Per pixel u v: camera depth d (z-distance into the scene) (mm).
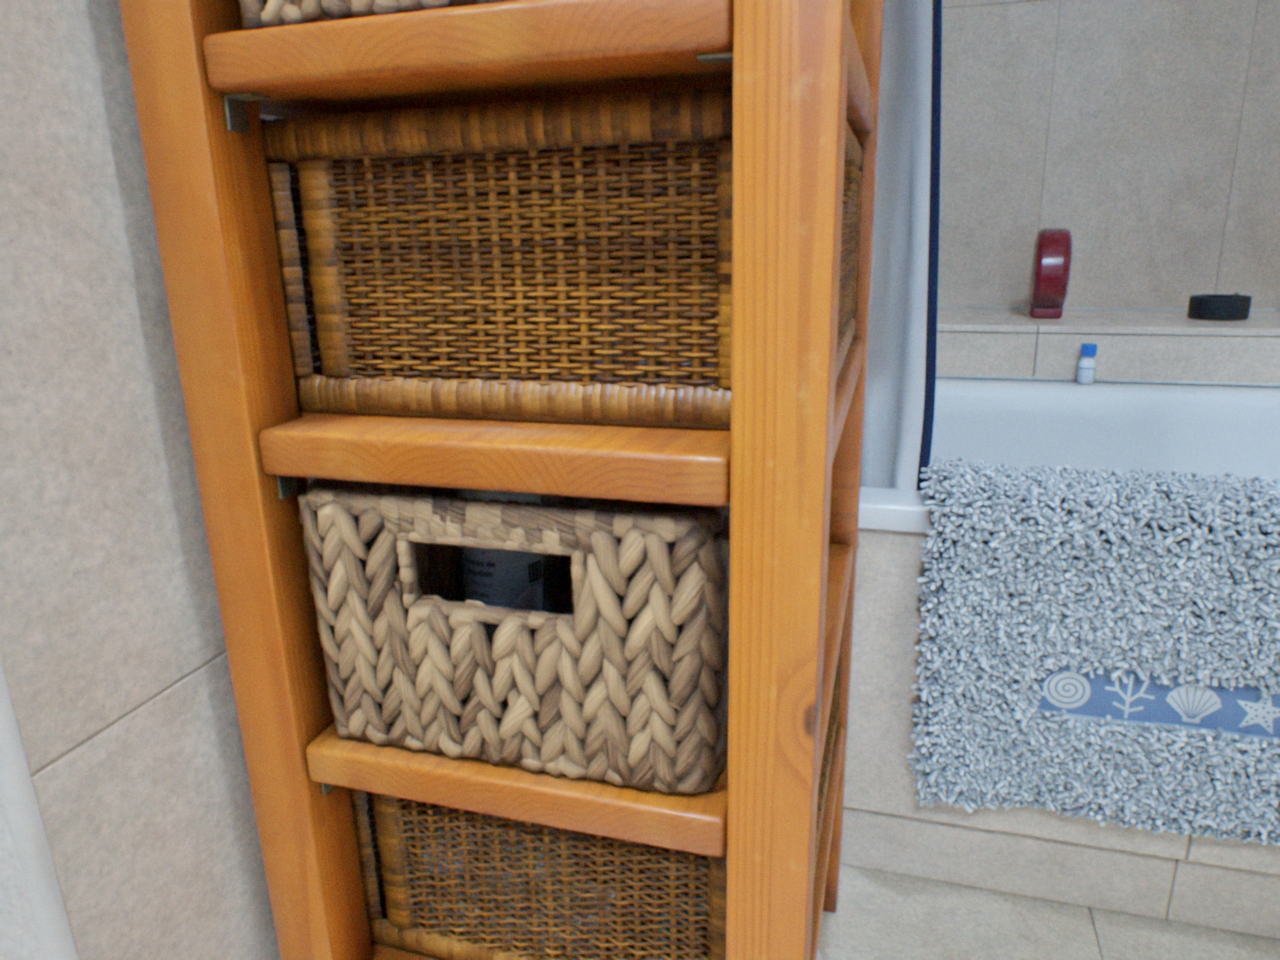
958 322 1440
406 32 360
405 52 363
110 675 441
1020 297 1631
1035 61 1520
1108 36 1479
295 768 494
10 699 389
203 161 403
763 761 404
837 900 915
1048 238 1415
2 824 403
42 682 404
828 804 713
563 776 459
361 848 560
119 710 447
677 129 381
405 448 416
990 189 1596
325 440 429
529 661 438
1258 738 756
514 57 351
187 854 497
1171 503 729
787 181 331
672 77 394
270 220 442
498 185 416
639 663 419
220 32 402
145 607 459
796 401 354
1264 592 707
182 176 409
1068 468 800
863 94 508
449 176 419
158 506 464
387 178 429
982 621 793
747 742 404
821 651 402
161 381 461
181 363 439
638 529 402
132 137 434
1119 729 769
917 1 745
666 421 420
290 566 474
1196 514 712
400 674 467
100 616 433
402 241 437
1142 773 777
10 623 387
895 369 877
